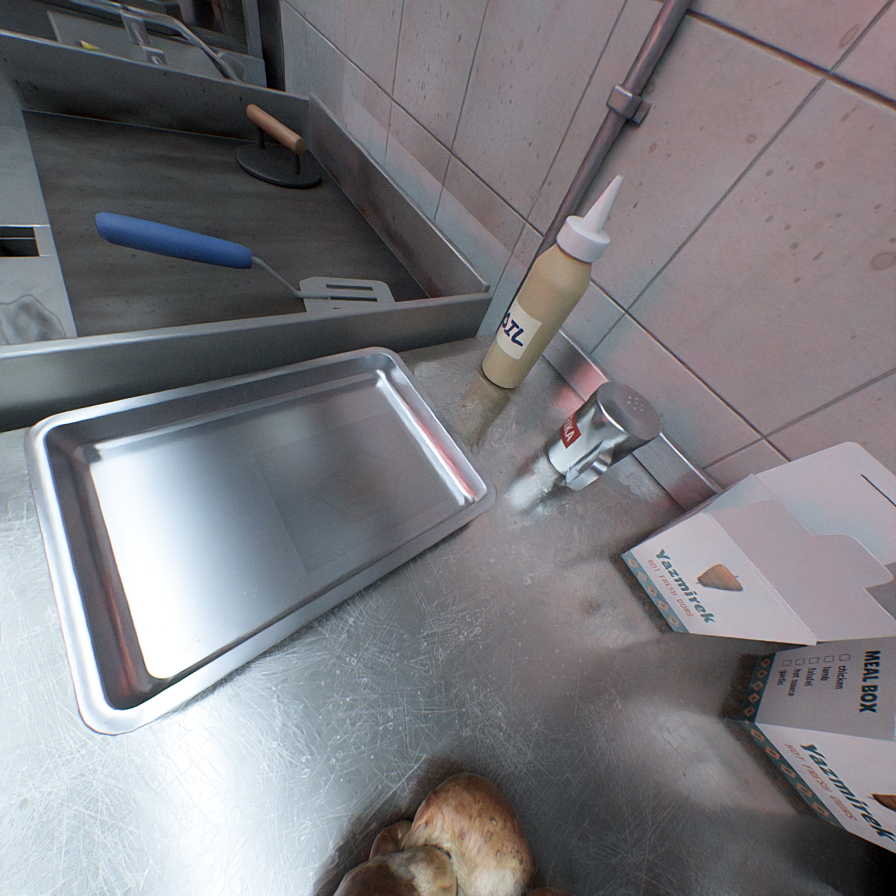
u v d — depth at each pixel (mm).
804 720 233
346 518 261
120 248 379
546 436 386
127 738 171
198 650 194
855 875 237
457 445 301
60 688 173
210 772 173
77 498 209
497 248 515
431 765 200
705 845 220
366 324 345
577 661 259
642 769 233
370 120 656
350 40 625
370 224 580
